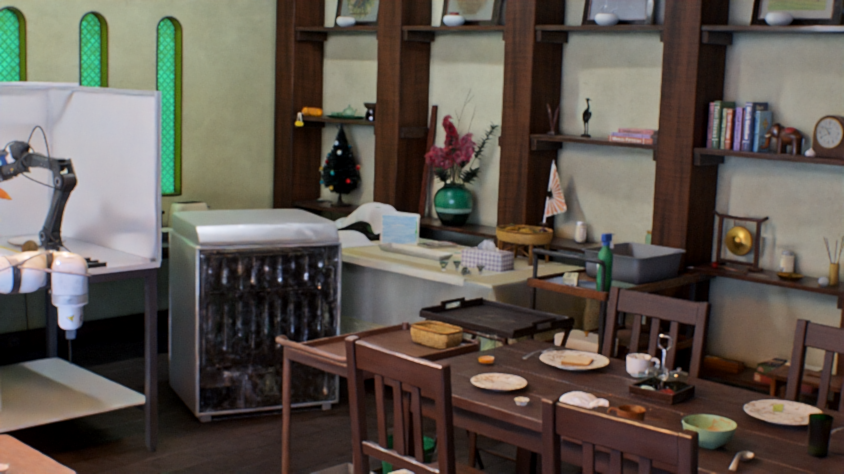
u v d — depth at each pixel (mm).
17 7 6375
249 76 7617
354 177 7482
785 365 5155
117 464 4879
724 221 5747
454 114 6997
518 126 6291
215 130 7475
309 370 5706
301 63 7672
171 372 5935
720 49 5607
